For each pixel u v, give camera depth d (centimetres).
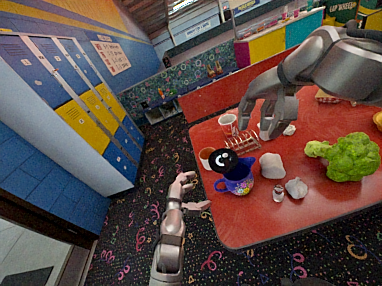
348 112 56.2
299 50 17.2
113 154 152.9
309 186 42.0
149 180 180.8
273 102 29.8
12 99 94.0
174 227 29.0
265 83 23.3
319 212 36.3
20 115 101.3
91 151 128.9
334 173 36.6
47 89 104.6
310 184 42.3
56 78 112.5
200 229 111.9
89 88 156.6
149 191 165.9
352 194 36.1
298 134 58.3
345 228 78.8
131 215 148.9
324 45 14.8
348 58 12.1
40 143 117.3
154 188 166.6
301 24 209.1
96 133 139.9
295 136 58.1
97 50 300.9
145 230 129.4
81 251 123.8
